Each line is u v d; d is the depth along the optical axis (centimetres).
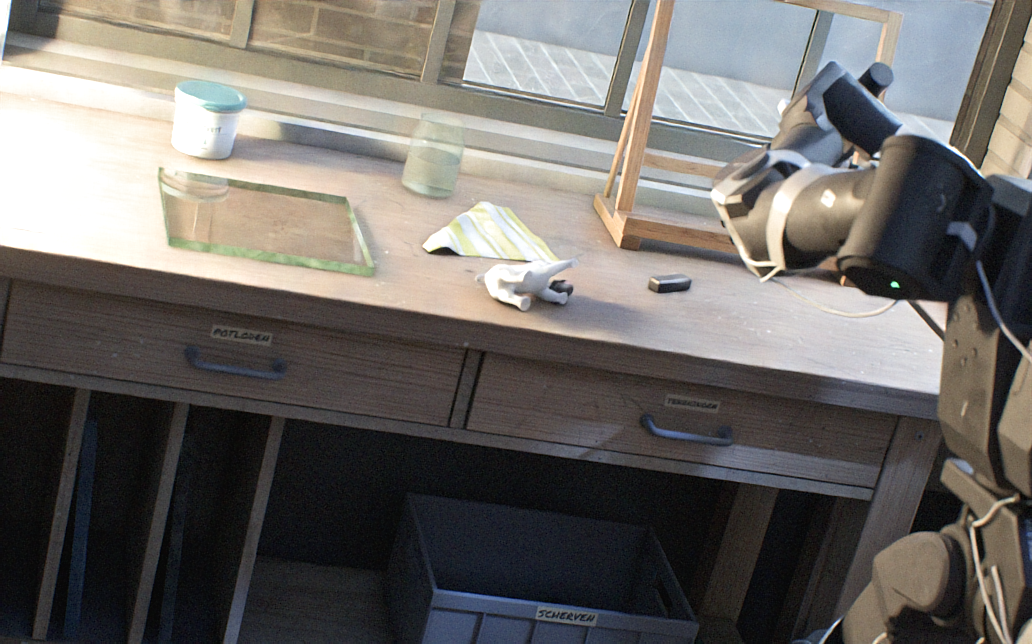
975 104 342.4
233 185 279.6
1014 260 203.7
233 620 282.2
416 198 294.2
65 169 270.3
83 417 266.6
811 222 217.0
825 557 336.8
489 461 334.0
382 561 337.9
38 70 297.0
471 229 285.9
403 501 334.2
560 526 320.2
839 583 286.5
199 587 300.8
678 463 273.3
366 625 308.2
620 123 331.3
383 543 336.6
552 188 314.9
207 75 313.0
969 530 221.6
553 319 262.0
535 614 291.4
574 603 321.1
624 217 297.7
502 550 320.2
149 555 276.1
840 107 250.5
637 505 342.0
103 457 304.6
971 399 214.4
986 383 210.7
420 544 299.4
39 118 287.1
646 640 296.8
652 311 273.8
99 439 303.4
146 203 265.7
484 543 319.1
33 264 242.5
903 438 277.3
